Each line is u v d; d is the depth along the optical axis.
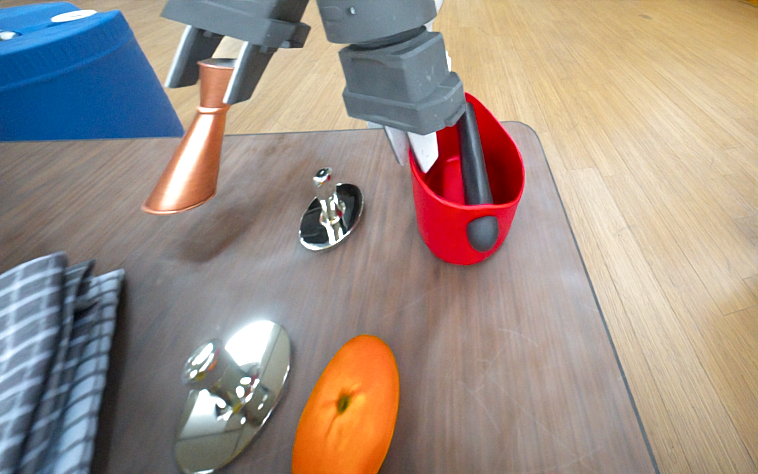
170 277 0.195
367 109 0.198
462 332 0.188
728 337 0.633
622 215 0.892
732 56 2.116
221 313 0.182
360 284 0.206
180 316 0.178
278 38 0.221
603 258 0.772
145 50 1.419
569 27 2.317
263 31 0.213
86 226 0.216
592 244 0.803
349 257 0.221
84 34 0.564
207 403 0.143
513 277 0.220
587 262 0.759
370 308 0.194
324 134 0.330
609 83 1.602
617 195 0.956
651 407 0.527
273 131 1.052
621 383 0.172
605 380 0.173
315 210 0.244
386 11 0.163
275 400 0.148
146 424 0.138
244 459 0.133
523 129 0.372
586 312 0.204
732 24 2.848
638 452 0.147
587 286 0.219
